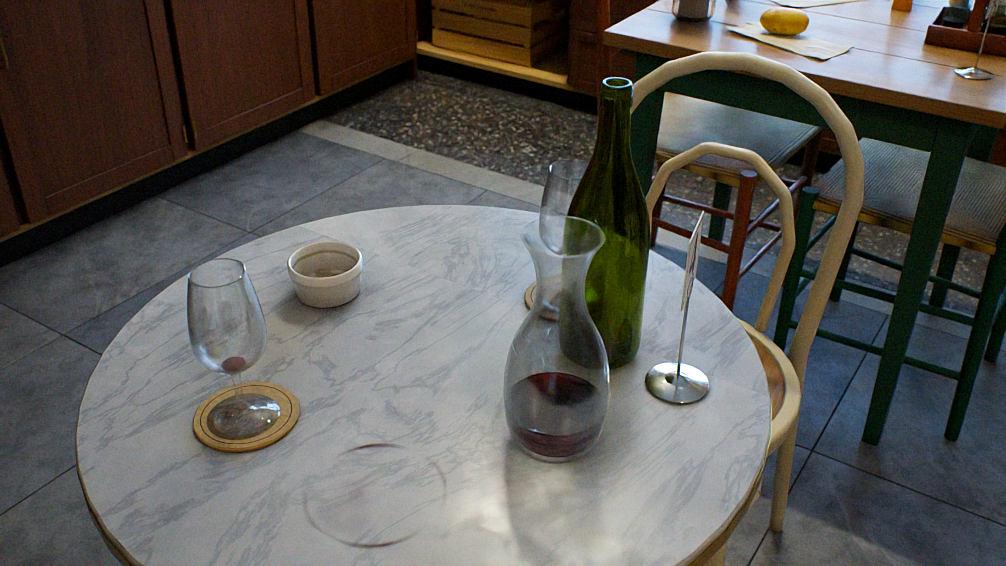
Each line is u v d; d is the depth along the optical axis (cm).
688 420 88.1
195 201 285.5
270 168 305.3
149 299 240.7
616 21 324.0
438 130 333.0
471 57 370.3
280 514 78.3
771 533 178.2
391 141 324.5
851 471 192.5
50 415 202.9
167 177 289.9
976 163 207.5
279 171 303.6
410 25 357.5
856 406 209.7
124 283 246.9
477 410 89.3
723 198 259.4
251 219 276.8
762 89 178.4
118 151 265.6
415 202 287.4
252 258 112.1
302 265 106.6
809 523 180.4
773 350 148.0
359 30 334.9
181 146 283.1
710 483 81.4
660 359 95.9
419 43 383.3
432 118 341.9
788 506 184.1
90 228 270.7
